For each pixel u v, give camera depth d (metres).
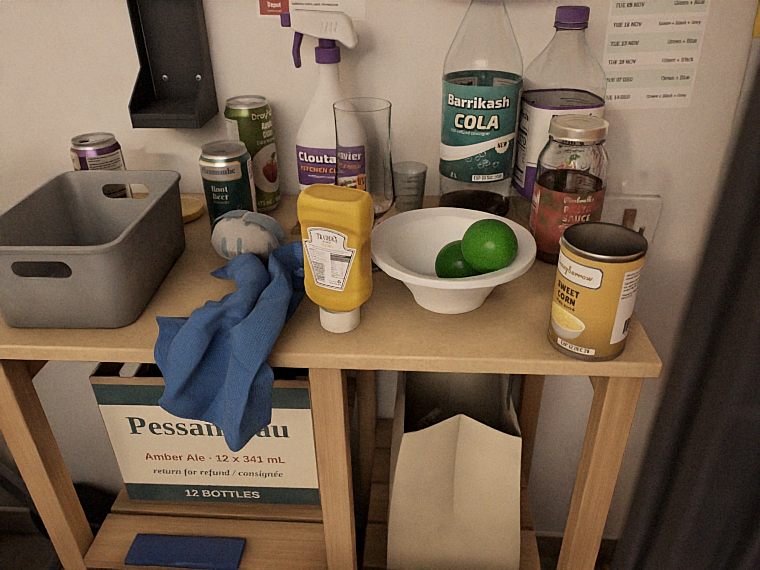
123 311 0.622
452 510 0.853
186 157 0.949
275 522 0.848
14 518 1.426
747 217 0.169
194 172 0.960
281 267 0.636
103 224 0.791
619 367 0.571
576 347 0.568
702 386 0.199
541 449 1.214
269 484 0.844
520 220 0.851
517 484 0.787
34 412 0.698
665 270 0.993
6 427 0.687
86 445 1.296
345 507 0.718
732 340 0.170
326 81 0.794
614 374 0.575
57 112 0.925
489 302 0.664
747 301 0.163
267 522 0.848
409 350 0.590
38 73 0.897
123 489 0.903
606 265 0.518
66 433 1.281
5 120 0.937
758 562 0.205
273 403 0.767
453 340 0.604
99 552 0.811
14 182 0.990
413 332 0.617
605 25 0.813
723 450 0.180
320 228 0.562
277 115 0.905
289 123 0.910
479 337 0.607
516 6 0.809
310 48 0.853
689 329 0.197
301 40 0.787
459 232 0.708
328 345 0.600
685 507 0.198
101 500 1.297
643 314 1.039
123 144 0.944
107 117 0.924
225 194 0.767
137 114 0.825
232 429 0.565
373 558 0.909
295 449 0.807
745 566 0.208
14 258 0.583
